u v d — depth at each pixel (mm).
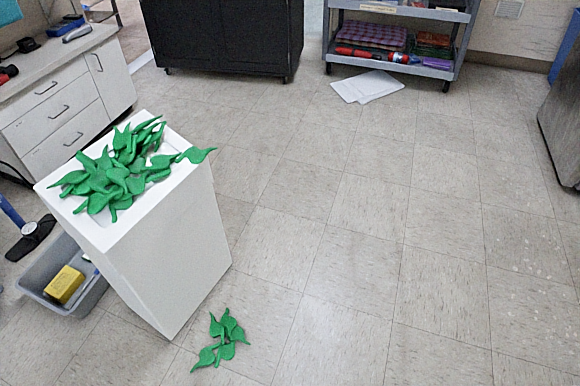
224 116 1935
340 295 1113
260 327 1043
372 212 1375
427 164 1569
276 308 1090
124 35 2971
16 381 924
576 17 1806
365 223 1335
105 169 773
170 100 2092
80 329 1045
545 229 1252
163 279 879
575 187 1354
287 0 1784
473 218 1318
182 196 841
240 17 1923
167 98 2112
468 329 995
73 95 1549
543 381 867
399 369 925
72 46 1506
